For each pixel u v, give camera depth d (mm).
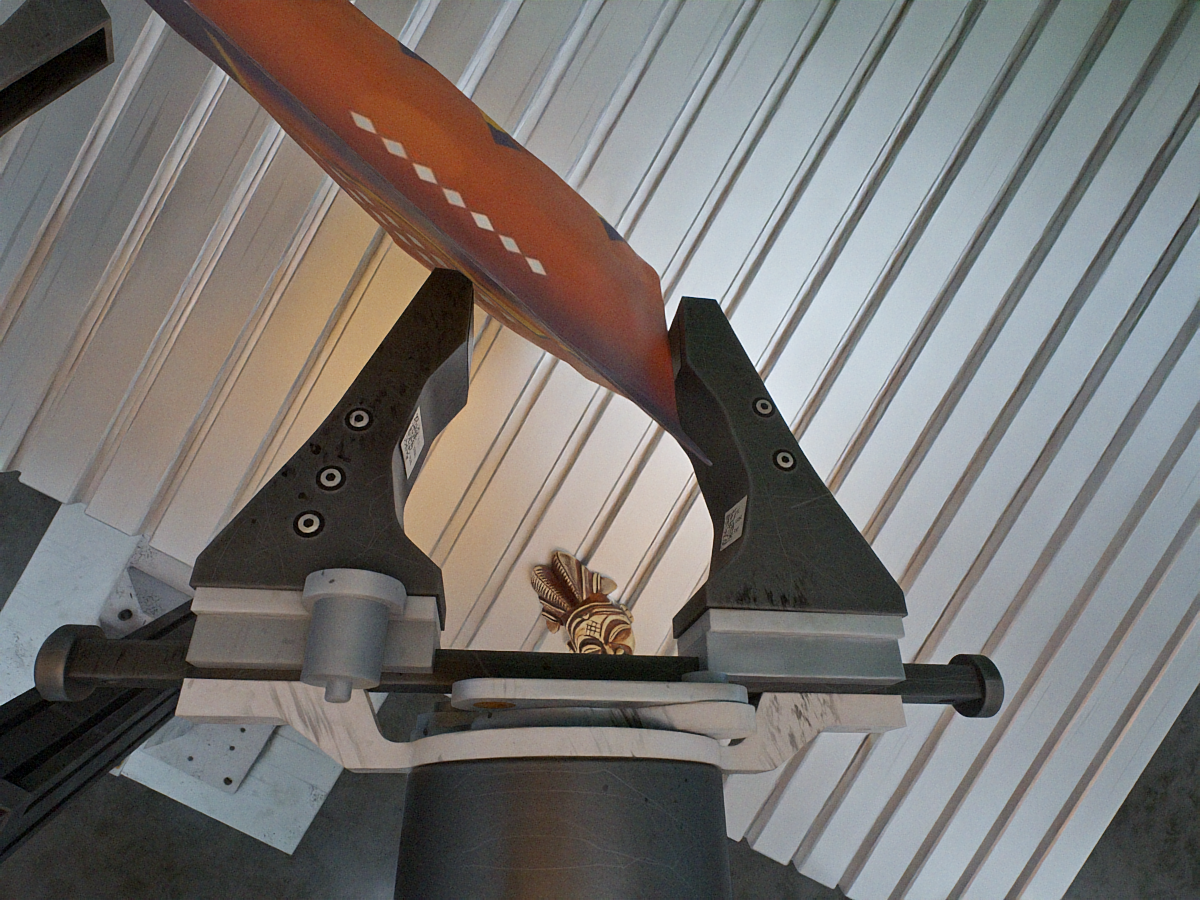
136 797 1171
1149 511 458
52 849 1167
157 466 397
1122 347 444
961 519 447
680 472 426
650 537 429
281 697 118
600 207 404
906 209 420
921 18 408
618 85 398
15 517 1102
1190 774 1357
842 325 425
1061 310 437
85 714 463
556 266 153
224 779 698
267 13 131
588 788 98
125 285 385
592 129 399
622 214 406
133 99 375
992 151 421
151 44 380
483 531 419
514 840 95
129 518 399
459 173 146
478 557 420
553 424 415
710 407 157
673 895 96
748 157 409
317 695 119
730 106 404
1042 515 452
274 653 116
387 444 135
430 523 415
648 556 442
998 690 139
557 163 399
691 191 407
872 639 136
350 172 104
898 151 417
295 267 403
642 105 399
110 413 392
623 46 395
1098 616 464
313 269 393
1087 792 478
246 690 117
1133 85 437
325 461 131
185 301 396
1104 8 418
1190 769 1356
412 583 123
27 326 382
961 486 453
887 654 135
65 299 383
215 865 1197
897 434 436
